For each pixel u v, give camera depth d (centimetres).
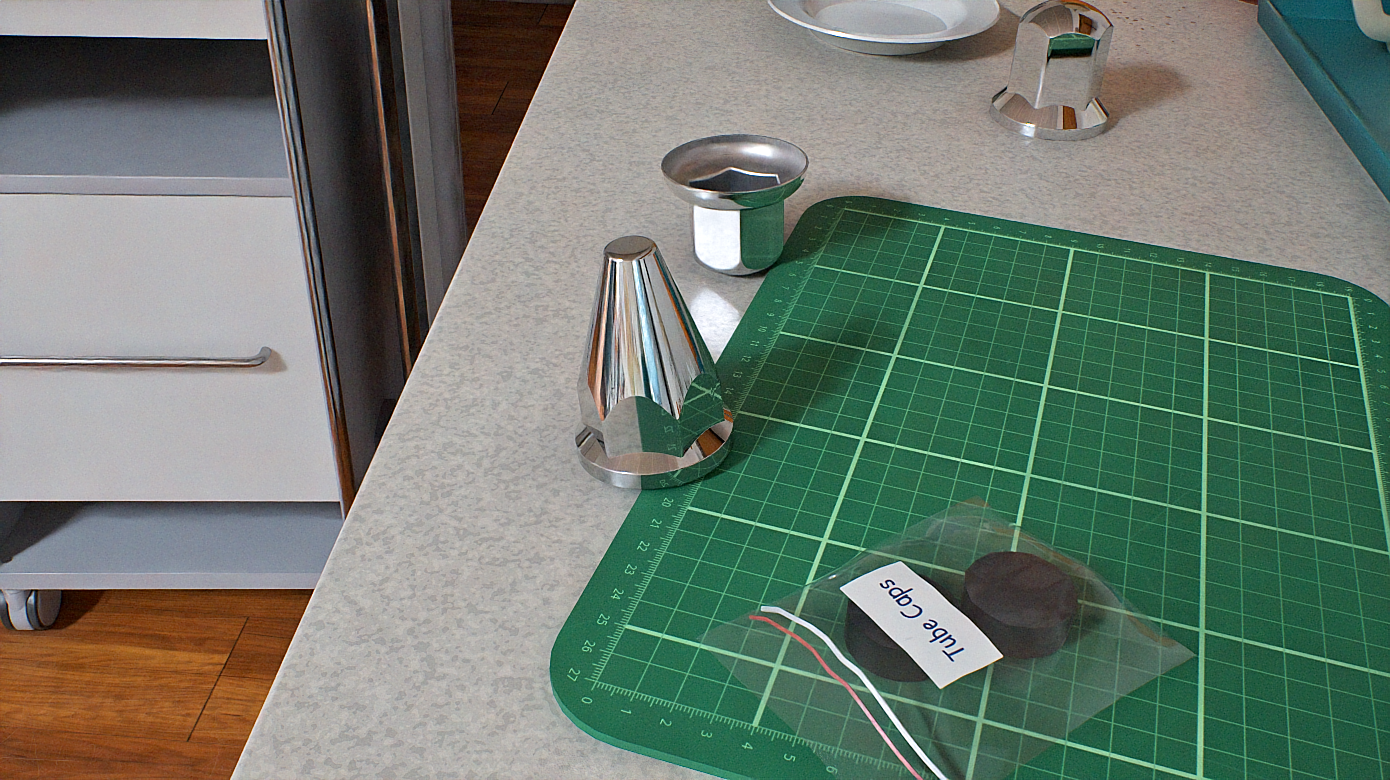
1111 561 35.9
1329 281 49.2
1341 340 45.8
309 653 32.8
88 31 112.2
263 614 159.0
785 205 53.8
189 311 128.4
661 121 60.4
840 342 44.7
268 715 31.1
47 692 148.0
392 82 135.9
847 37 65.4
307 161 121.1
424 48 128.1
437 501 37.7
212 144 126.1
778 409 41.4
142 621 157.4
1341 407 42.4
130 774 139.1
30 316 128.1
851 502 37.7
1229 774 30.1
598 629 33.2
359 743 30.5
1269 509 38.0
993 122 61.5
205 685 149.5
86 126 128.6
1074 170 57.4
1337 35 71.7
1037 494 38.2
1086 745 30.6
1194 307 47.3
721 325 46.0
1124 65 68.1
